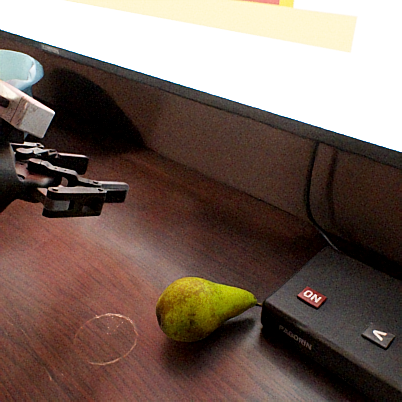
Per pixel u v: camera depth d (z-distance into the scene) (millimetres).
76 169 491
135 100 732
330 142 430
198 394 354
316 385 361
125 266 488
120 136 798
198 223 561
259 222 564
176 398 350
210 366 376
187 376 368
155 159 718
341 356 350
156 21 536
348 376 353
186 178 663
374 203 489
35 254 506
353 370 346
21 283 464
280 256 505
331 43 389
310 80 418
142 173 676
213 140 635
